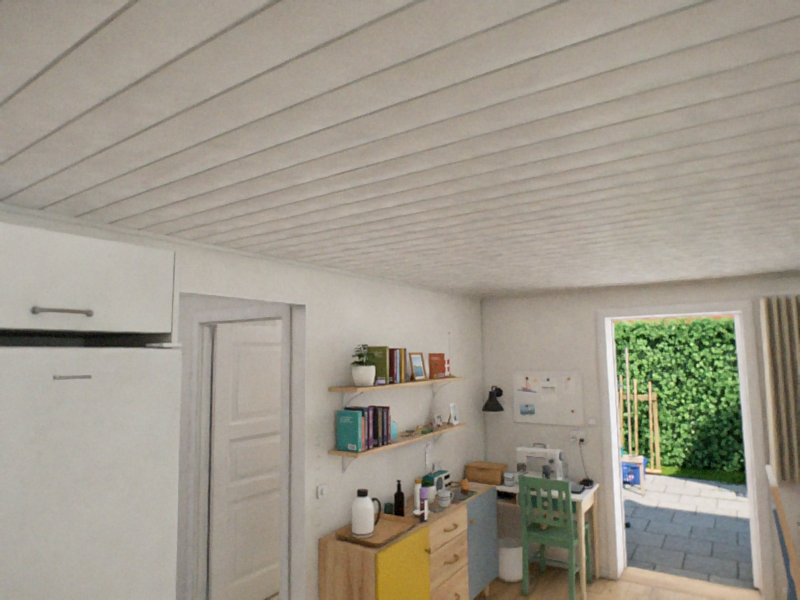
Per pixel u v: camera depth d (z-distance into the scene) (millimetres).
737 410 7195
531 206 1791
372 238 2257
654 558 4309
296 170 1407
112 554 1261
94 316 1339
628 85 974
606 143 1250
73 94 972
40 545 1131
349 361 3113
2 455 1085
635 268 3192
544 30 803
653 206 1809
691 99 1029
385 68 917
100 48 827
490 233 2194
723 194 1674
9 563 1078
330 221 1957
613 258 2835
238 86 962
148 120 1089
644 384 7895
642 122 1134
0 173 1378
